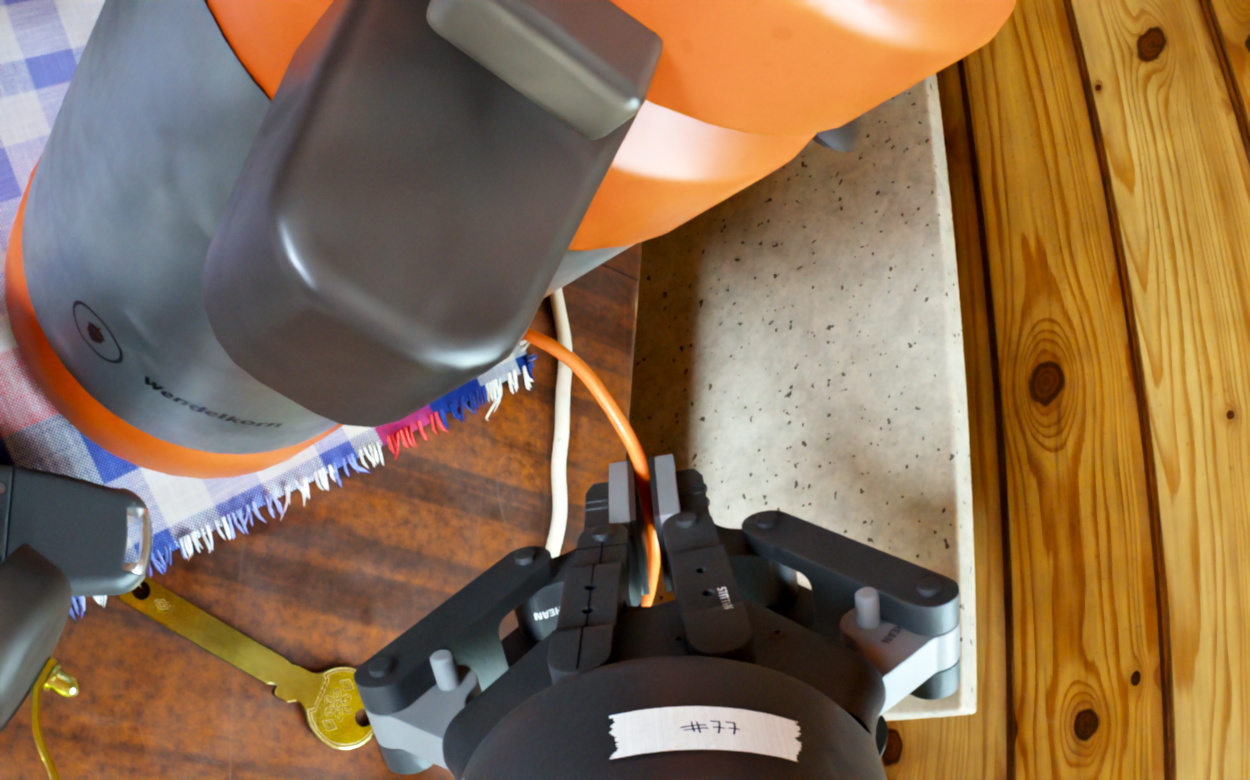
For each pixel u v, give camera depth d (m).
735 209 0.606
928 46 0.139
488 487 0.398
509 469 0.406
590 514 0.272
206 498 0.326
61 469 0.297
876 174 0.544
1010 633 0.842
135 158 0.194
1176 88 0.844
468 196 0.127
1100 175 0.898
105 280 0.229
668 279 0.622
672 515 0.255
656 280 0.629
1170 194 0.823
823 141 0.215
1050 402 0.866
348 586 0.350
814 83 0.142
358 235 0.115
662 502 0.264
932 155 0.524
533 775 0.144
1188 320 0.778
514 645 0.247
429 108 0.127
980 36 0.149
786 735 0.147
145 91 0.181
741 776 0.136
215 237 0.130
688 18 0.127
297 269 0.112
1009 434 0.890
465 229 0.125
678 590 0.215
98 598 0.294
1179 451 0.752
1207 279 0.773
